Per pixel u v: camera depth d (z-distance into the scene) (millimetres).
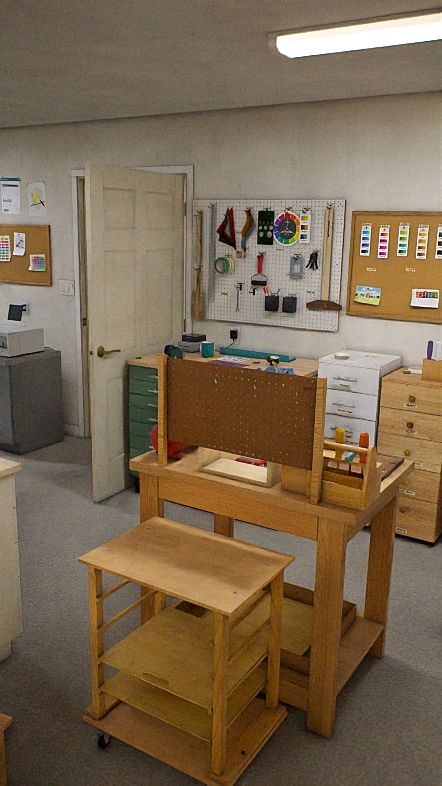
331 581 2198
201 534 2309
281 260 4319
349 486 2137
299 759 2232
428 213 3793
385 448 3788
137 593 3226
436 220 3783
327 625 2238
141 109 4427
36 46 2932
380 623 2733
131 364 4204
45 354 5199
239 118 4311
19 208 5481
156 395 4158
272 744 2295
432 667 2721
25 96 4069
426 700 2528
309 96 3885
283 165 4215
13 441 5053
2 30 2703
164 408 2429
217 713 1954
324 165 4076
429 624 3021
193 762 2070
